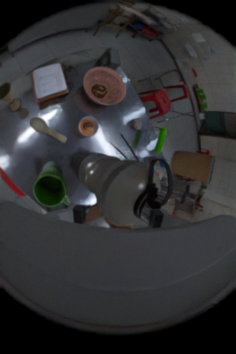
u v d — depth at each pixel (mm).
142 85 1262
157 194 143
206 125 3337
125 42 852
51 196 248
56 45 428
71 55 193
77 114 287
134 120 396
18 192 416
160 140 400
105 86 300
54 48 444
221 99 1453
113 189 148
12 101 129
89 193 370
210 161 1373
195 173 1621
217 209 1734
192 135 2672
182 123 2140
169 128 1827
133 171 157
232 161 2204
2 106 129
